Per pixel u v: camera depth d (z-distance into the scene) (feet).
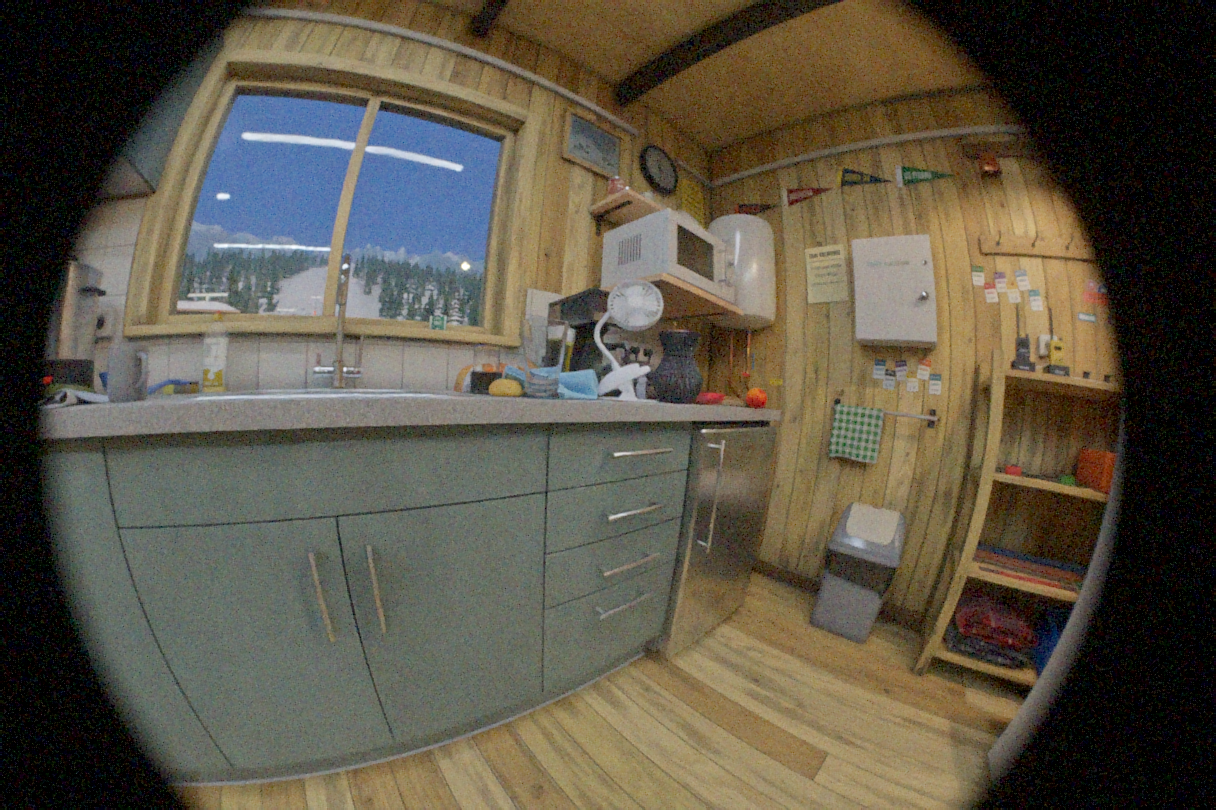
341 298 2.160
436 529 1.887
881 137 3.178
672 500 3.182
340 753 1.508
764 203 5.178
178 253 1.793
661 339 3.231
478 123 3.429
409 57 2.458
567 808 1.764
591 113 4.122
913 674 2.557
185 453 1.014
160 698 0.766
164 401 0.958
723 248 4.209
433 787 1.779
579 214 4.319
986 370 2.644
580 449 2.444
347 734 1.554
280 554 1.351
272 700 1.262
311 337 2.690
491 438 2.032
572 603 2.606
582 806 1.786
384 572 1.715
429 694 1.928
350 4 1.710
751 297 4.682
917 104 2.460
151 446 0.888
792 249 4.925
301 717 1.368
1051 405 1.952
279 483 1.338
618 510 2.759
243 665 1.174
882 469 4.056
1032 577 1.725
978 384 2.811
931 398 3.425
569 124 3.876
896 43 1.719
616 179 4.017
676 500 3.221
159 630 0.857
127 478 0.797
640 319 2.925
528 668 2.427
